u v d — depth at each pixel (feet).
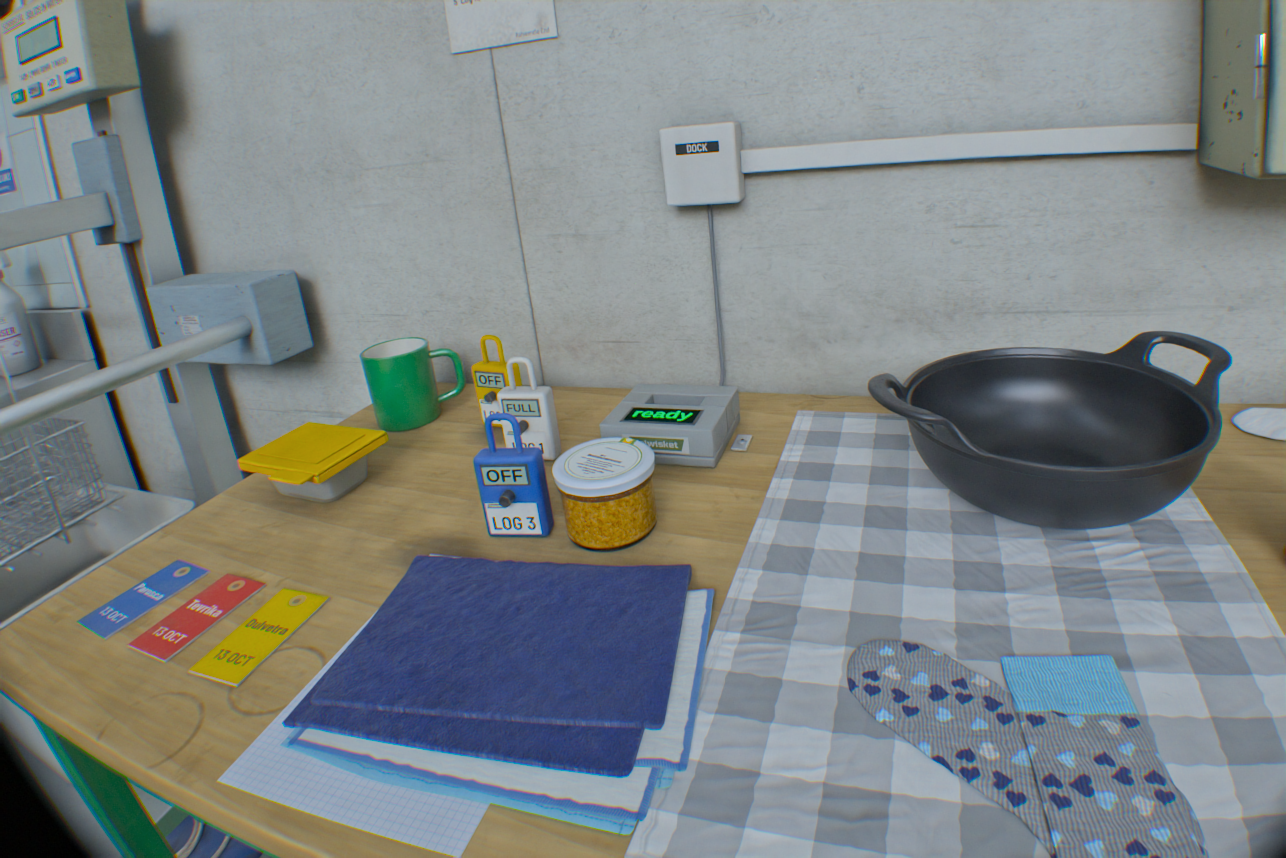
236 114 3.212
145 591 1.772
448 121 2.870
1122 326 2.318
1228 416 2.159
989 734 1.157
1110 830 0.934
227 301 3.045
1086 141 2.137
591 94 2.650
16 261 4.174
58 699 1.360
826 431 2.385
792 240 2.583
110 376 2.418
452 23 2.724
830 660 1.394
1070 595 1.482
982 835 0.988
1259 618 1.310
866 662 1.363
